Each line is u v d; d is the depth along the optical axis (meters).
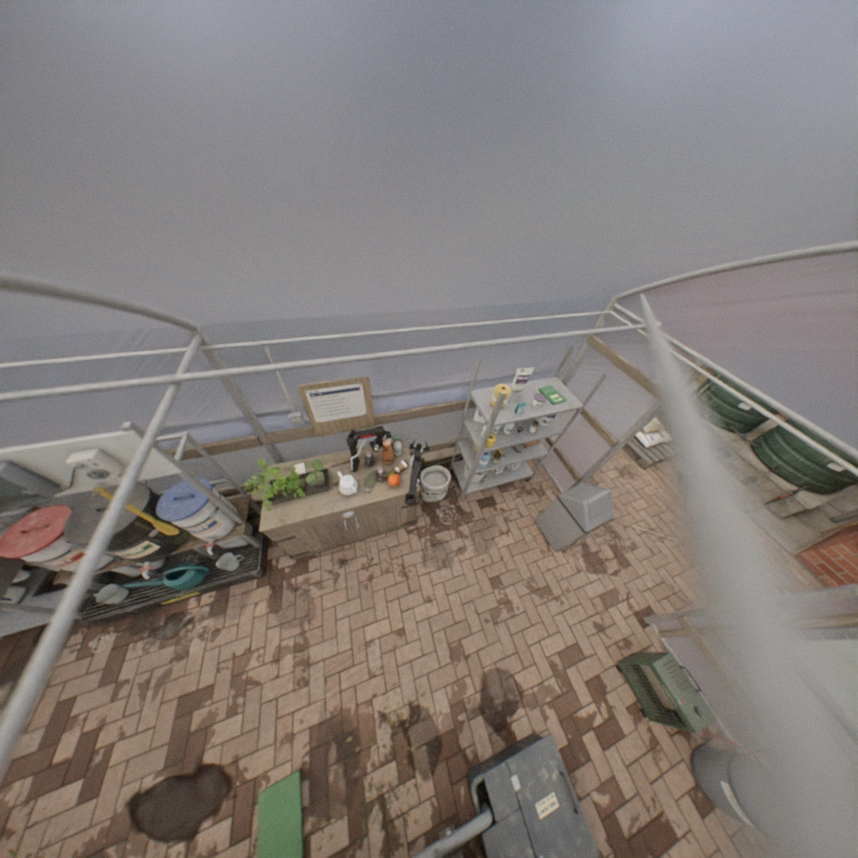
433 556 2.628
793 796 0.051
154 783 1.630
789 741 0.057
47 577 2.264
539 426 2.580
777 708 0.061
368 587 2.408
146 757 1.692
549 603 2.441
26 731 1.722
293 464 2.233
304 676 1.993
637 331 2.018
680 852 1.620
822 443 2.844
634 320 2.057
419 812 1.638
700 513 0.116
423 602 2.367
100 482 1.453
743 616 0.078
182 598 2.195
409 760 1.769
